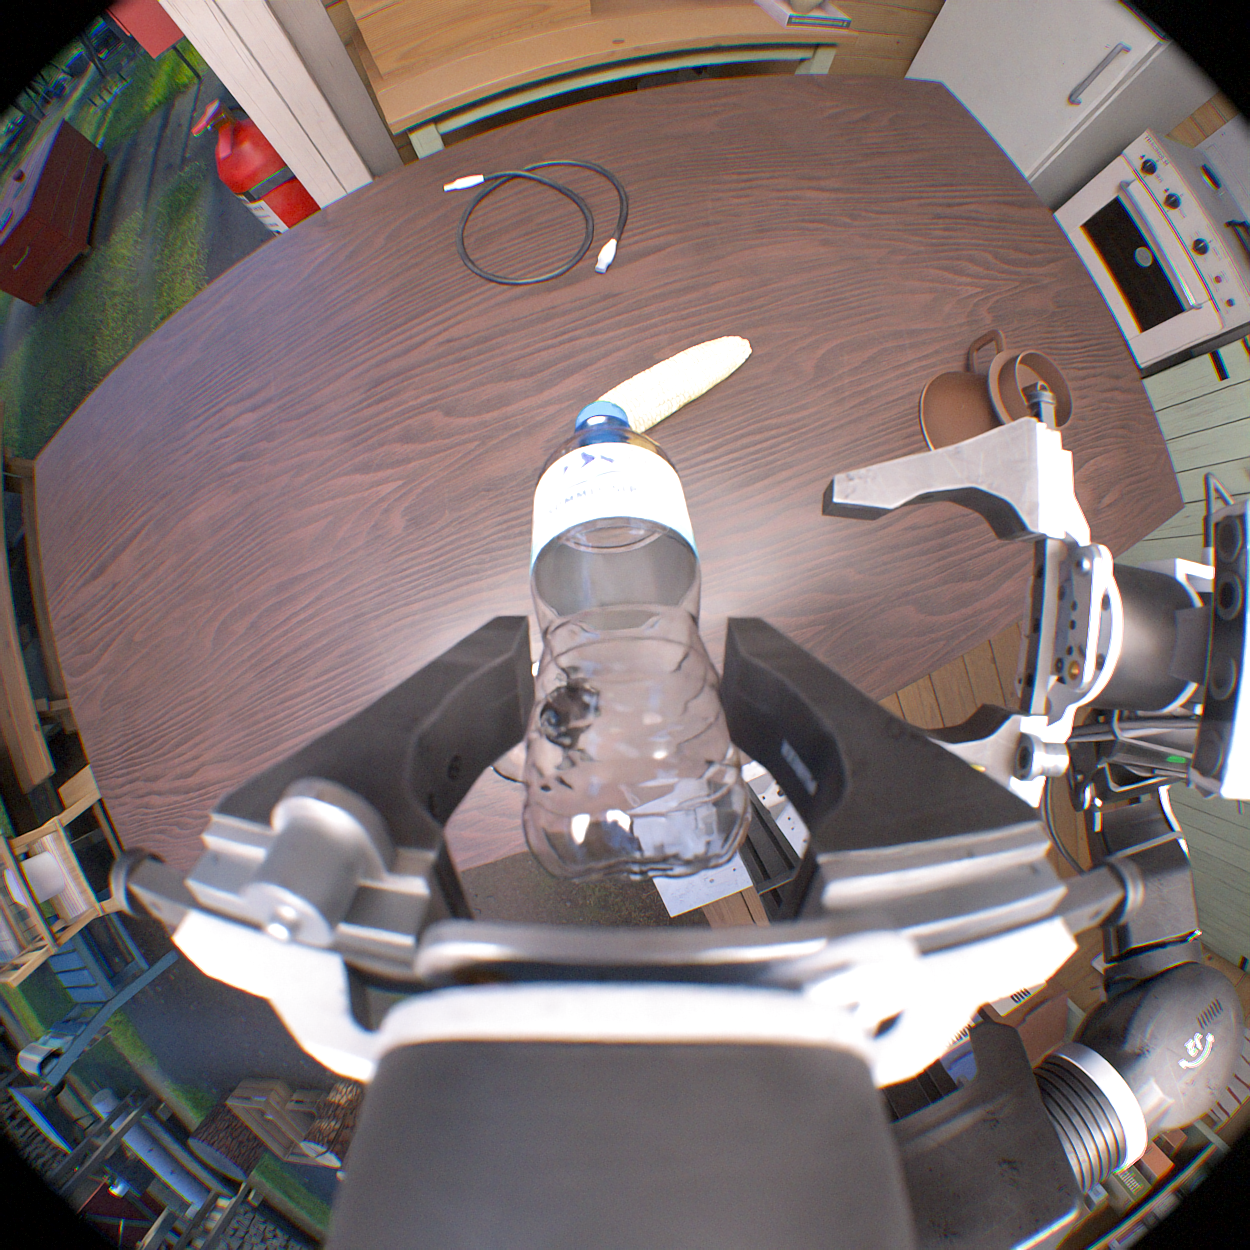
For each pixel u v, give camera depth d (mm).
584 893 1316
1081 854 1316
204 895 54
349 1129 1151
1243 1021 81
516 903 1318
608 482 169
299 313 454
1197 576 119
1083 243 751
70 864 762
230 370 456
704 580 466
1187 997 116
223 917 54
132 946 1163
